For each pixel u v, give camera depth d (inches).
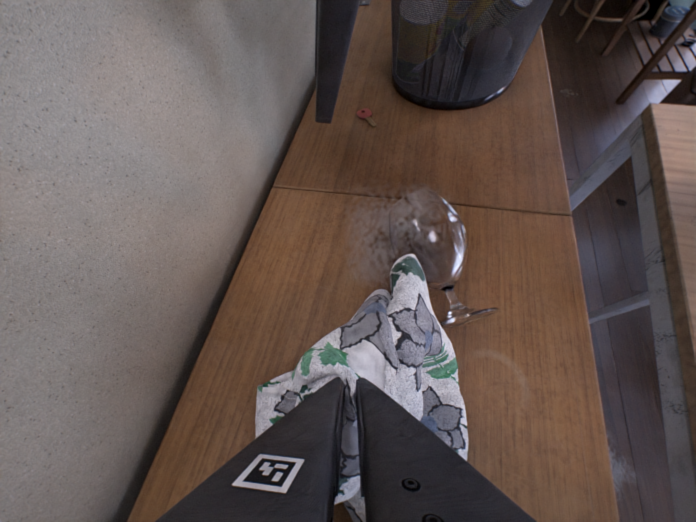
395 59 17.86
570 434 9.56
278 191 16.64
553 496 8.89
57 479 8.23
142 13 8.52
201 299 13.30
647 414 37.56
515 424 9.90
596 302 45.02
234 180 14.35
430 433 3.51
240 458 2.87
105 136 8.06
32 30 6.22
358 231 14.57
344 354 6.77
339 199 15.74
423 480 2.51
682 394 9.67
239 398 11.53
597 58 72.71
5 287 6.47
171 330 11.74
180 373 12.68
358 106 19.39
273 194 16.58
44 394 7.57
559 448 9.43
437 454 2.98
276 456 2.88
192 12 10.26
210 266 13.57
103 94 7.83
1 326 6.51
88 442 8.98
